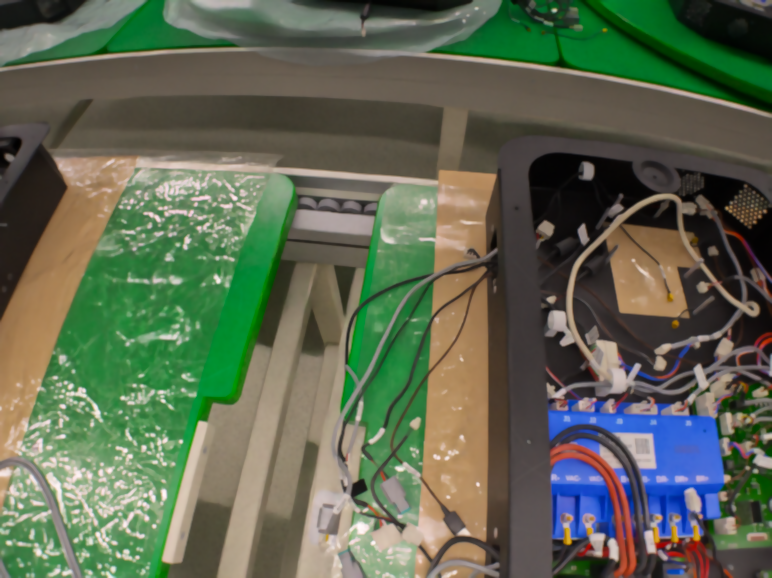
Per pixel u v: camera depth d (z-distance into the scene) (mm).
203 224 637
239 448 1238
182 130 1951
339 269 1542
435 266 589
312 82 952
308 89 970
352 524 437
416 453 472
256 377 1347
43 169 617
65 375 518
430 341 538
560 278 575
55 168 661
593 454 398
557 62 859
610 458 405
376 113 1967
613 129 1920
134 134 1956
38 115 2112
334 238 684
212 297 574
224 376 519
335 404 636
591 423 423
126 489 450
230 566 538
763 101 815
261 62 917
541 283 564
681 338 527
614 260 591
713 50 840
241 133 1920
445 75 893
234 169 701
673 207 631
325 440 610
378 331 546
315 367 1362
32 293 577
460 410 492
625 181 617
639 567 346
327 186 707
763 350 513
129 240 626
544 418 387
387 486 433
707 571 382
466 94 927
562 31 916
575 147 564
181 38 928
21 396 498
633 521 394
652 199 527
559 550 412
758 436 429
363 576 398
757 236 587
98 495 445
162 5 1038
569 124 1930
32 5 980
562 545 411
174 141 1913
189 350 536
